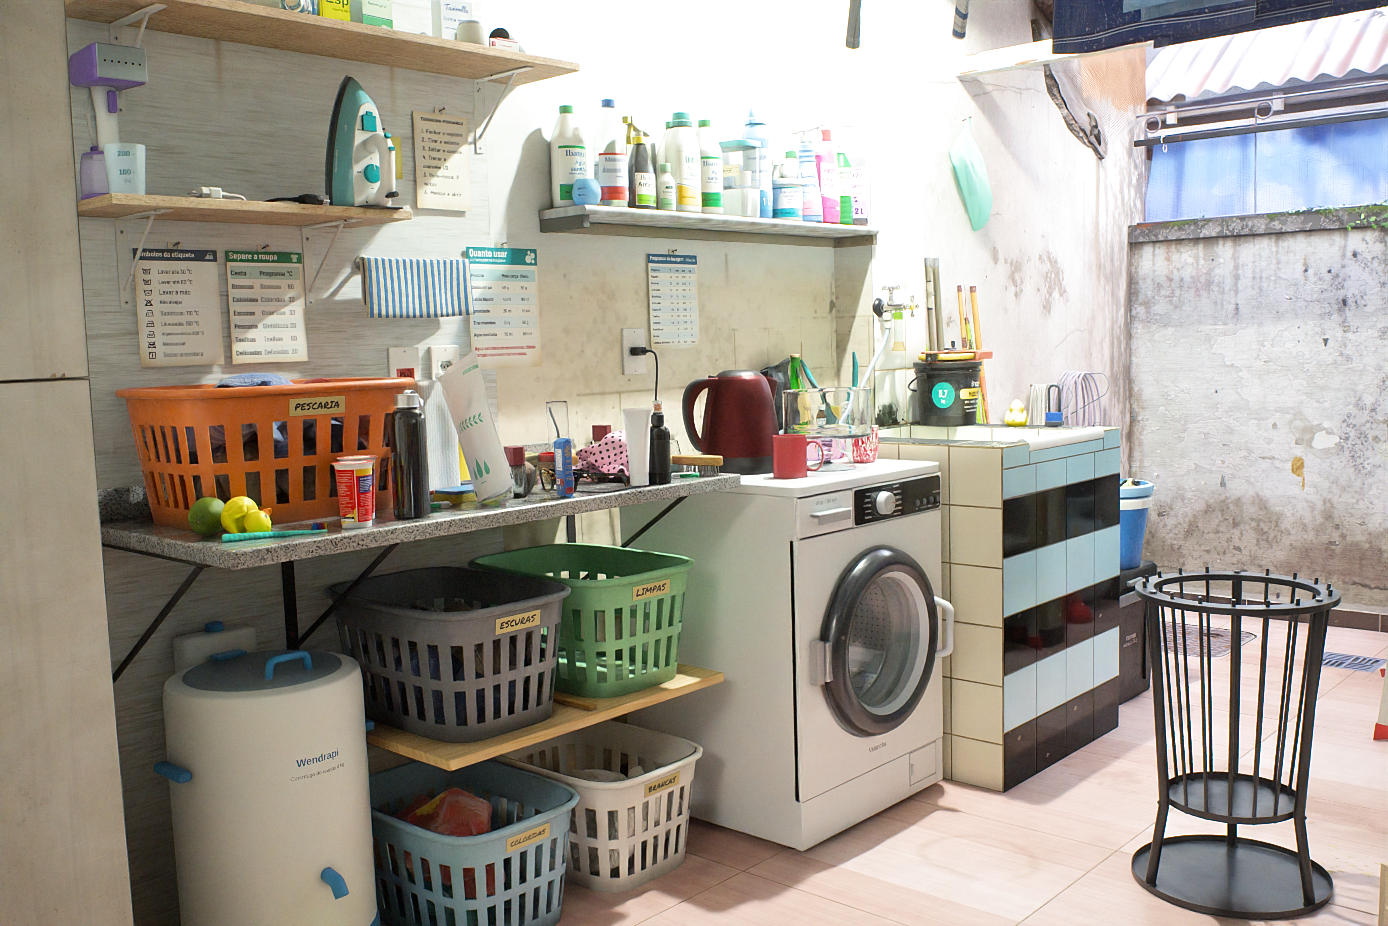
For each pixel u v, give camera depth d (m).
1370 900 2.566
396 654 2.813
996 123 4.444
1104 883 2.700
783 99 3.727
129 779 2.378
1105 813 3.091
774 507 2.846
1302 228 4.820
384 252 2.744
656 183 3.174
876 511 3.029
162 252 2.376
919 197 4.031
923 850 2.908
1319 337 4.833
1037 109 4.661
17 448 1.785
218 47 2.444
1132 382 5.351
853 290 3.906
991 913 2.579
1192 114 5.714
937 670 3.276
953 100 4.229
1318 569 4.914
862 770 3.043
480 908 2.436
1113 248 5.185
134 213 2.250
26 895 1.818
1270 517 5.018
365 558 2.744
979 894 2.669
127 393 2.193
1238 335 5.037
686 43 3.412
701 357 3.512
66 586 1.844
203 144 2.431
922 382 3.924
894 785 3.154
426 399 2.464
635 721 3.215
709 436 3.085
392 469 2.237
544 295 3.084
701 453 3.127
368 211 2.458
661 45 3.342
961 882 2.731
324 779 2.225
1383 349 4.686
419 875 2.483
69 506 1.843
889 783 3.137
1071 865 2.797
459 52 2.623
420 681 2.426
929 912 2.594
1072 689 3.516
